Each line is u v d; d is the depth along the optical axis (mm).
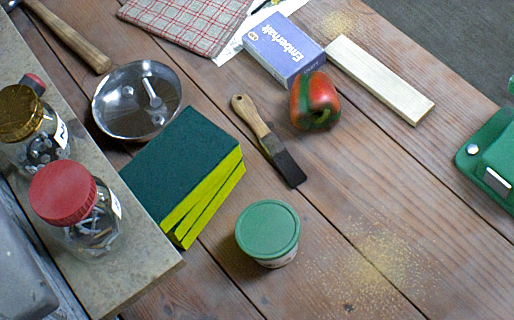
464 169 872
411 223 852
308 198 910
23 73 903
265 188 933
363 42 1068
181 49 1133
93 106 1038
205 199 880
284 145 974
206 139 867
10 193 767
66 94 1117
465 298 765
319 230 875
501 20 2086
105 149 1029
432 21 2146
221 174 866
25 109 710
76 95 1111
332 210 890
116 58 1148
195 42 1122
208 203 894
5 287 436
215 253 881
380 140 946
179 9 1180
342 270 830
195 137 871
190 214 859
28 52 928
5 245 460
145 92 1073
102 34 1192
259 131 983
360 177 914
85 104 1095
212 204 907
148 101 1060
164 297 850
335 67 1047
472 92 964
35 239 712
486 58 2007
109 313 658
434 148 919
